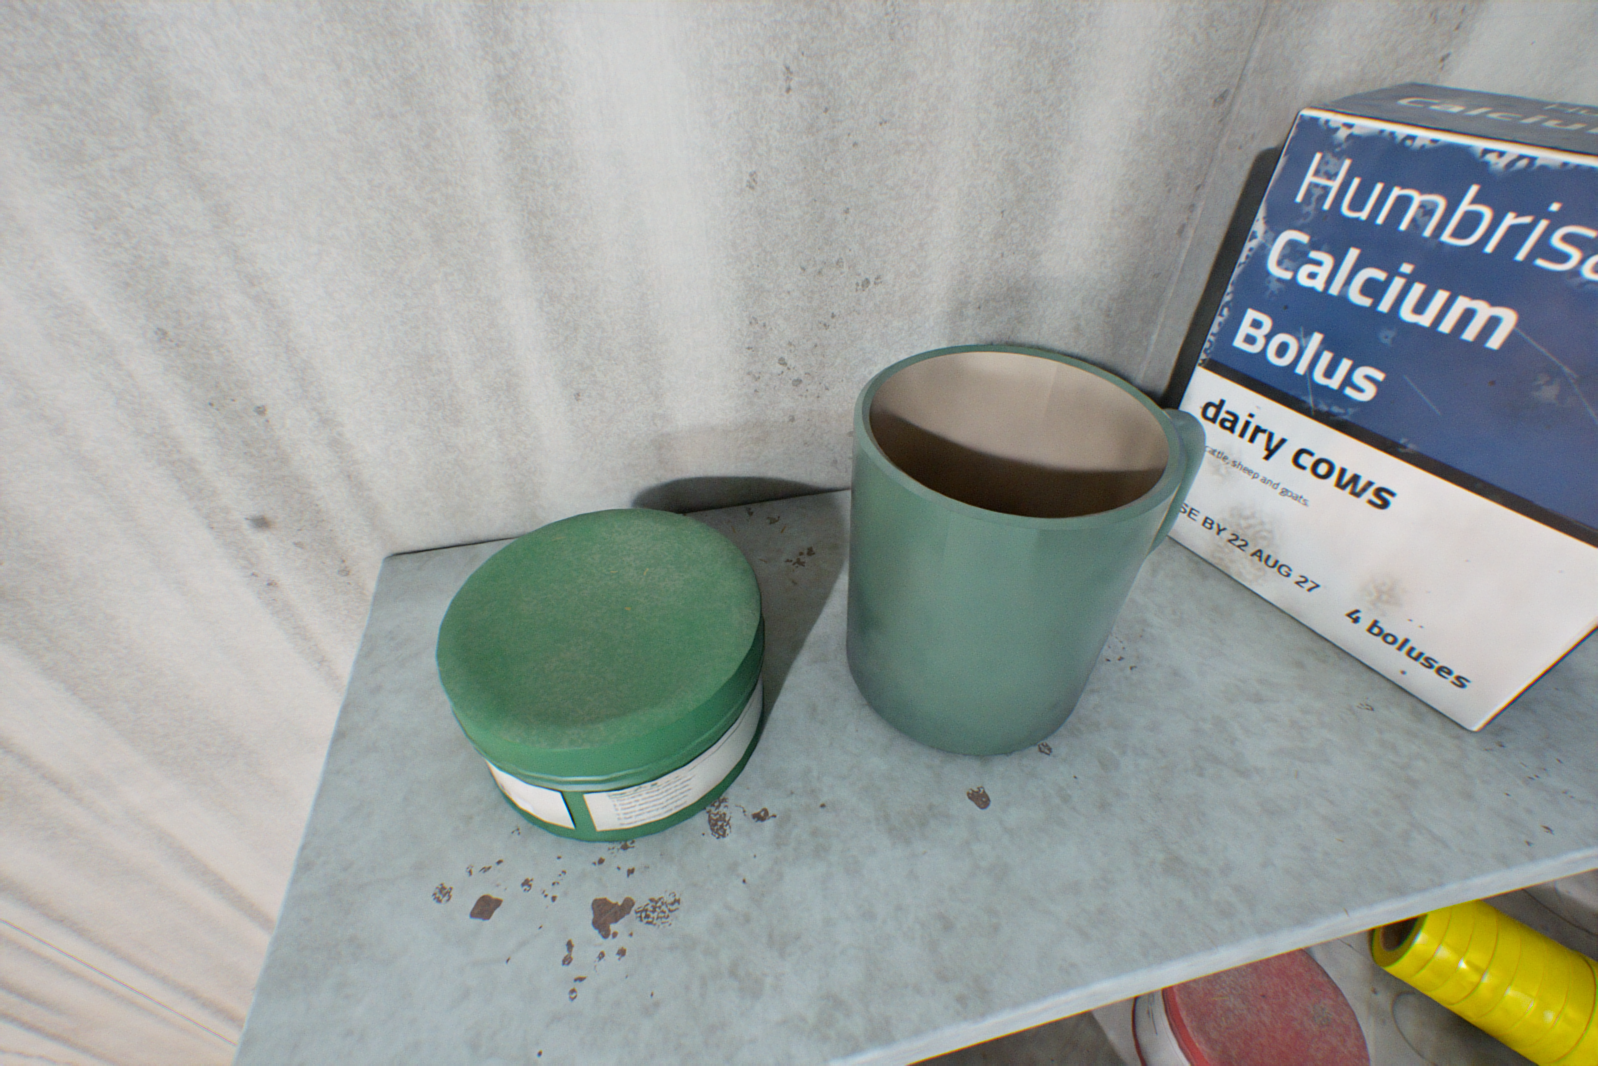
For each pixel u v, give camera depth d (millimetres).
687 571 210
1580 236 169
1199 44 232
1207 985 453
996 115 231
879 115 223
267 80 184
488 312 233
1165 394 328
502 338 239
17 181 186
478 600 200
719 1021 166
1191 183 263
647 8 192
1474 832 203
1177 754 219
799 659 245
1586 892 586
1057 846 198
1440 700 229
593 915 183
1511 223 177
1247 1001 447
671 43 198
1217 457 262
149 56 176
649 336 251
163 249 201
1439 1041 509
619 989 171
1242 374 243
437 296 226
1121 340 301
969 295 271
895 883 190
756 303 253
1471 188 181
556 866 192
